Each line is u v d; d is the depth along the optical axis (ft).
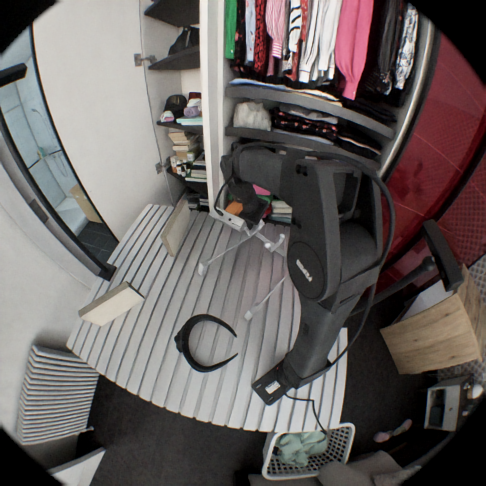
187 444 1.871
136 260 1.727
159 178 3.214
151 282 1.575
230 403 0.951
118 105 1.624
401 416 1.463
